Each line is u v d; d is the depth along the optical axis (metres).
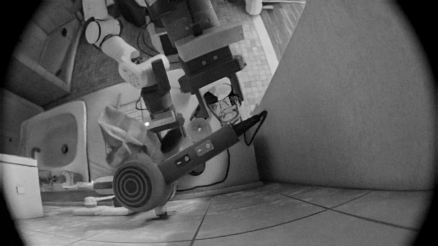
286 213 0.226
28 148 0.720
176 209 0.430
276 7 1.864
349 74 0.210
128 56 0.510
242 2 1.881
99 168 0.710
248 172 0.698
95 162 0.715
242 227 0.208
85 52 1.822
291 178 0.524
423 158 0.105
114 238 0.202
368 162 0.199
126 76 0.522
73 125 0.861
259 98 1.653
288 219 0.198
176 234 0.216
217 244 0.165
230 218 0.265
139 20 1.736
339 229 0.124
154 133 0.710
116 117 0.728
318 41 0.261
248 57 1.731
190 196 0.634
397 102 0.135
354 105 0.215
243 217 0.257
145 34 1.820
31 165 0.331
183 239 0.193
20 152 0.725
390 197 0.138
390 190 0.158
